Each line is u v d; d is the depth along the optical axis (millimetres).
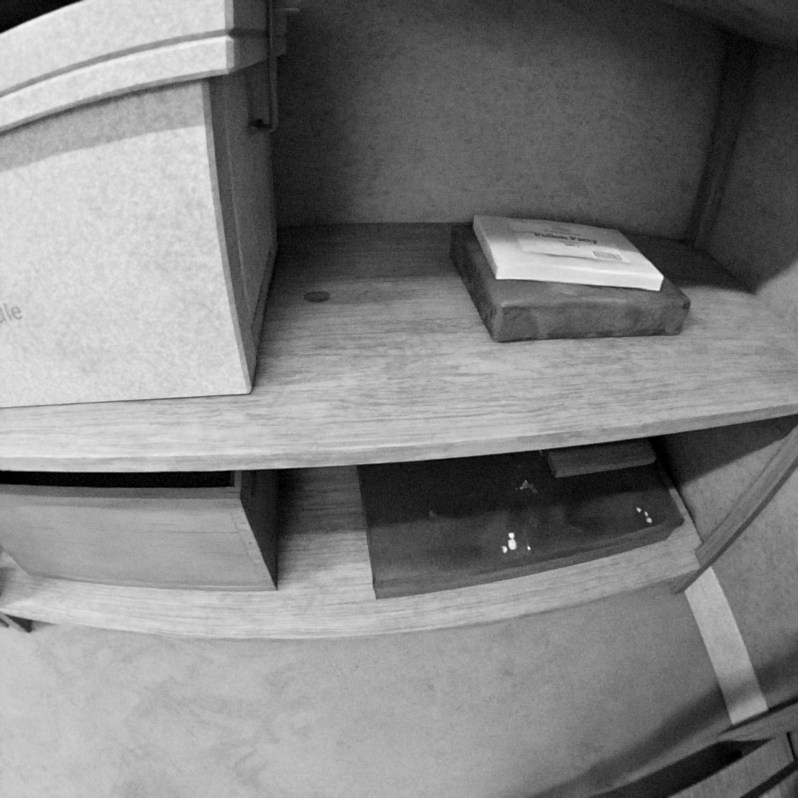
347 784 561
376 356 453
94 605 639
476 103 589
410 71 550
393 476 805
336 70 538
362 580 735
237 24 209
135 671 662
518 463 836
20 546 583
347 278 562
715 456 760
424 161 645
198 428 376
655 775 535
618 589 717
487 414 401
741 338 520
